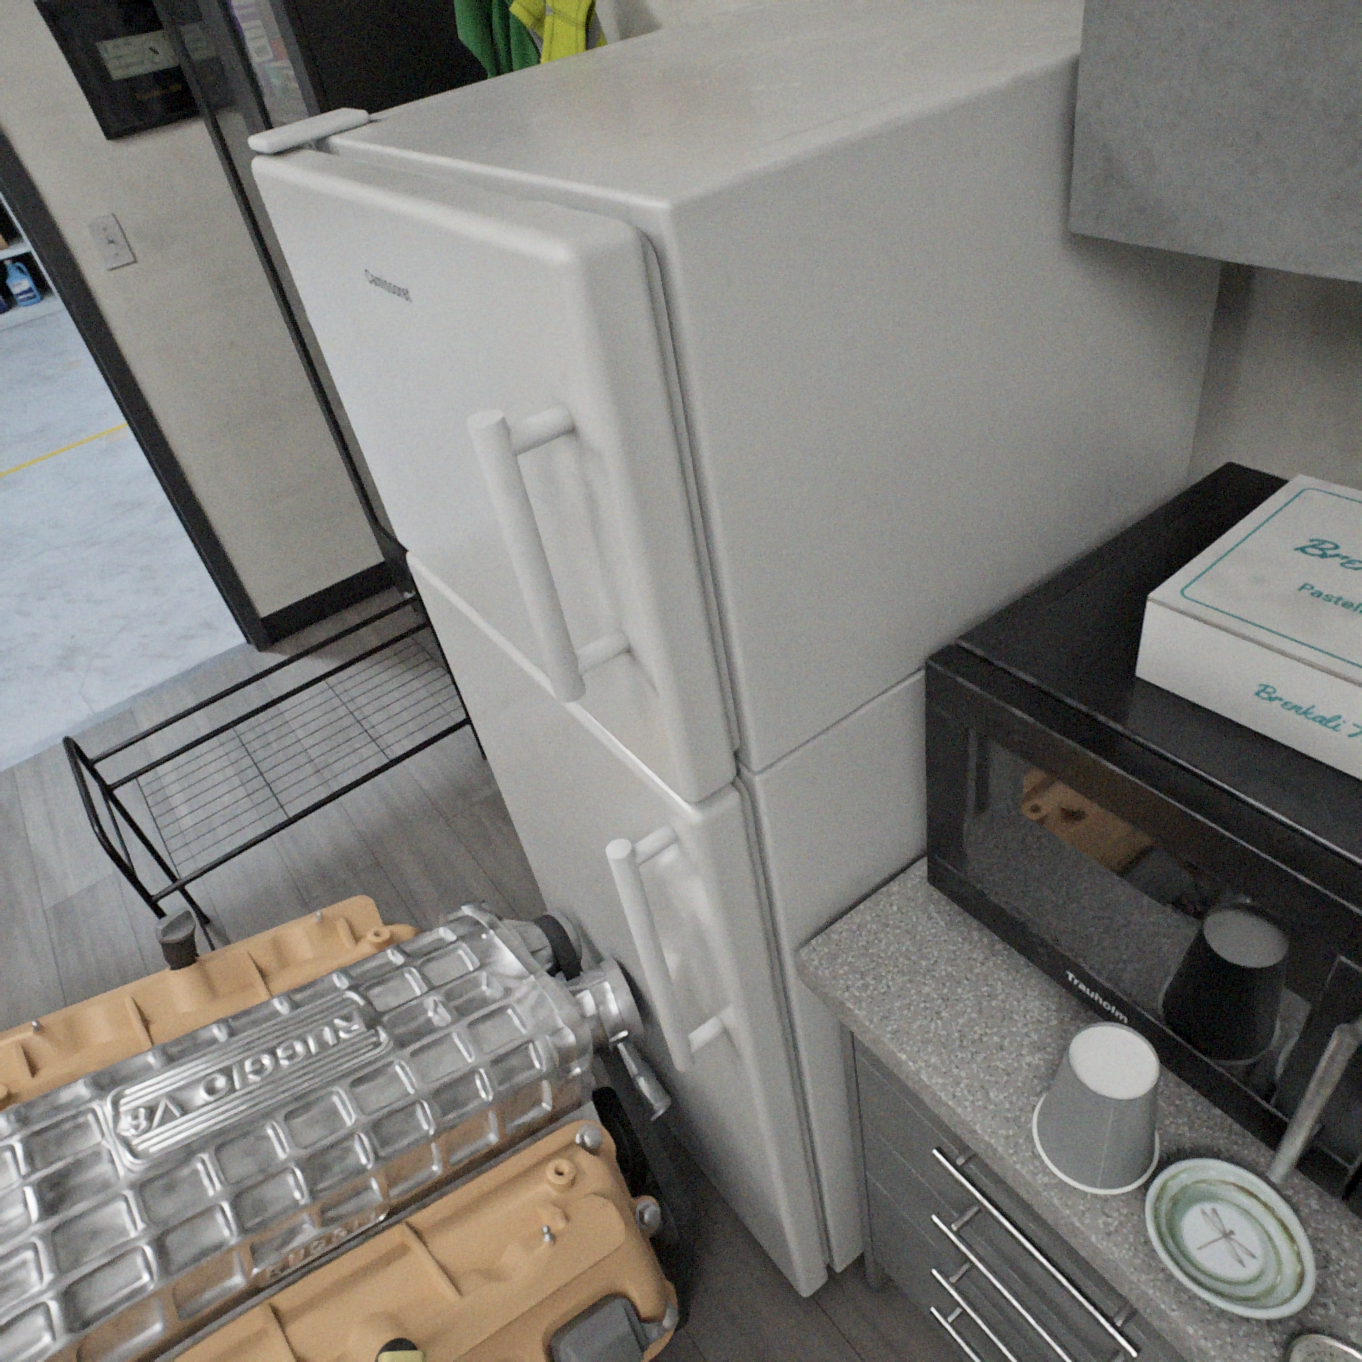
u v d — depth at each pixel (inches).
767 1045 40.08
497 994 48.94
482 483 31.67
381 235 28.19
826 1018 41.99
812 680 30.97
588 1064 48.30
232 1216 38.53
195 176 97.29
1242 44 20.94
